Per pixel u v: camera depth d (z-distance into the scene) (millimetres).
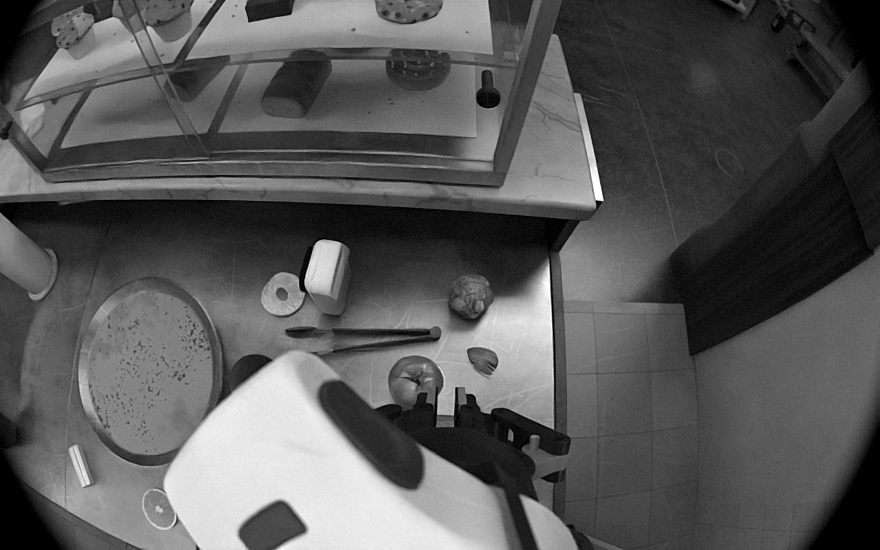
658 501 1329
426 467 95
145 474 528
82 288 653
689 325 1621
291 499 78
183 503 85
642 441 1439
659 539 1256
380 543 73
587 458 1412
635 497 1341
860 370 659
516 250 741
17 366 558
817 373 845
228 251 709
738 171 2073
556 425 619
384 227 745
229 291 679
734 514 1052
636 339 1617
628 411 1490
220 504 82
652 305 1683
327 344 654
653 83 2315
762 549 825
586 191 585
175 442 557
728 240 1389
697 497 1324
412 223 751
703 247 1531
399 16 438
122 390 580
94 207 732
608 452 1421
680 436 1444
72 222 713
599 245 1788
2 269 501
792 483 820
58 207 727
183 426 571
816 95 2733
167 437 559
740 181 2040
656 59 2444
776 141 2262
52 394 553
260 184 560
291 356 94
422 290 701
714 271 1467
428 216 759
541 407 630
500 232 754
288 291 681
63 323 617
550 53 715
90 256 683
